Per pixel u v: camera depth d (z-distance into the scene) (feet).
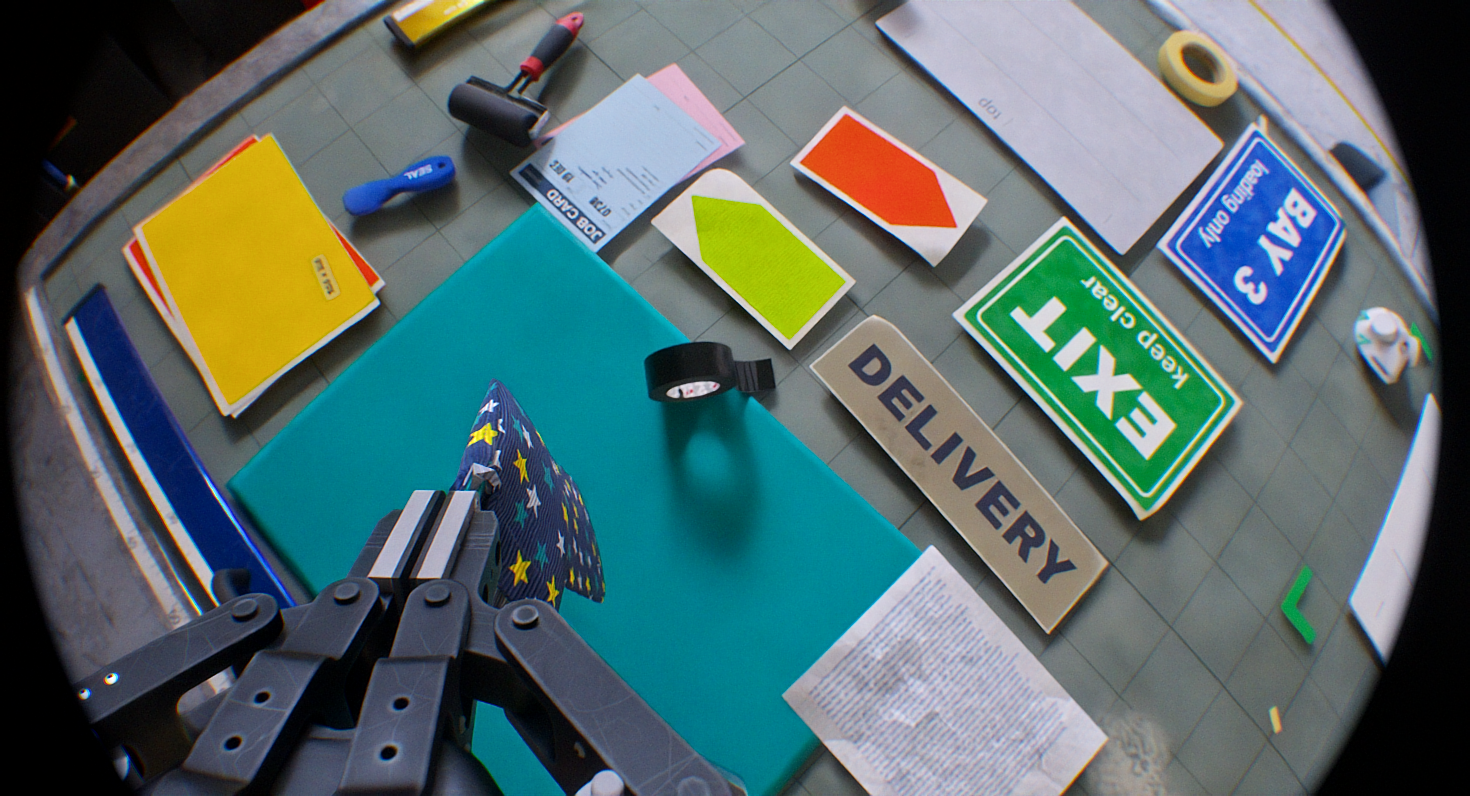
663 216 2.312
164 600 1.875
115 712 0.270
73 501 4.607
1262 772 1.972
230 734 0.263
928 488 2.125
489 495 0.575
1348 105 6.844
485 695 0.389
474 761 0.301
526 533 0.648
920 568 2.073
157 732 0.295
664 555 2.034
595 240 2.306
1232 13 7.015
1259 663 2.083
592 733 0.314
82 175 5.192
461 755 0.300
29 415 4.750
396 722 0.287
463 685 0.391
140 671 0.299
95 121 4.928
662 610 1.989
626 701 0.335
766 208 2.362
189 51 5.866
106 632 4.360
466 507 0.493
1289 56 6.930
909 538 2.133
